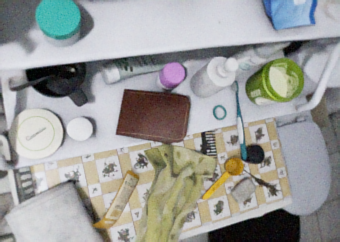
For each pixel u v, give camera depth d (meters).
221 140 0.673
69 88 0.542
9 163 0.478
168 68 0.522
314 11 0.388
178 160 0.635
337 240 1.739
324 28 0.419
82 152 0.538
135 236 0.592
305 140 1.245
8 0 0.301
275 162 0.703
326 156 1.275
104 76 0.546
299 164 1.220
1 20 0.296
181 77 0.527
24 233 0.478
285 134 1.222
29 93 0.525
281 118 1.276
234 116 0.635
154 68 0.584
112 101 0.566
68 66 0.547
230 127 0.683
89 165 0.585
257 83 0.588
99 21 0.326
